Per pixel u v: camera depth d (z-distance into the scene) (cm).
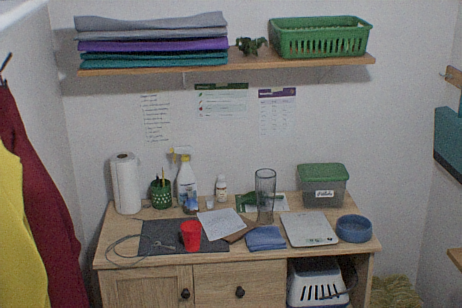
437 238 222.5
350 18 189.7
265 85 202.8
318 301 197.2
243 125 209.0
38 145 165.8
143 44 167.5
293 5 191.1
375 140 215.8
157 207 208.3
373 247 181.6
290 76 202.0
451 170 195.7
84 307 156.5
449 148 194.5
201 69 169.8
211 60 170.4
